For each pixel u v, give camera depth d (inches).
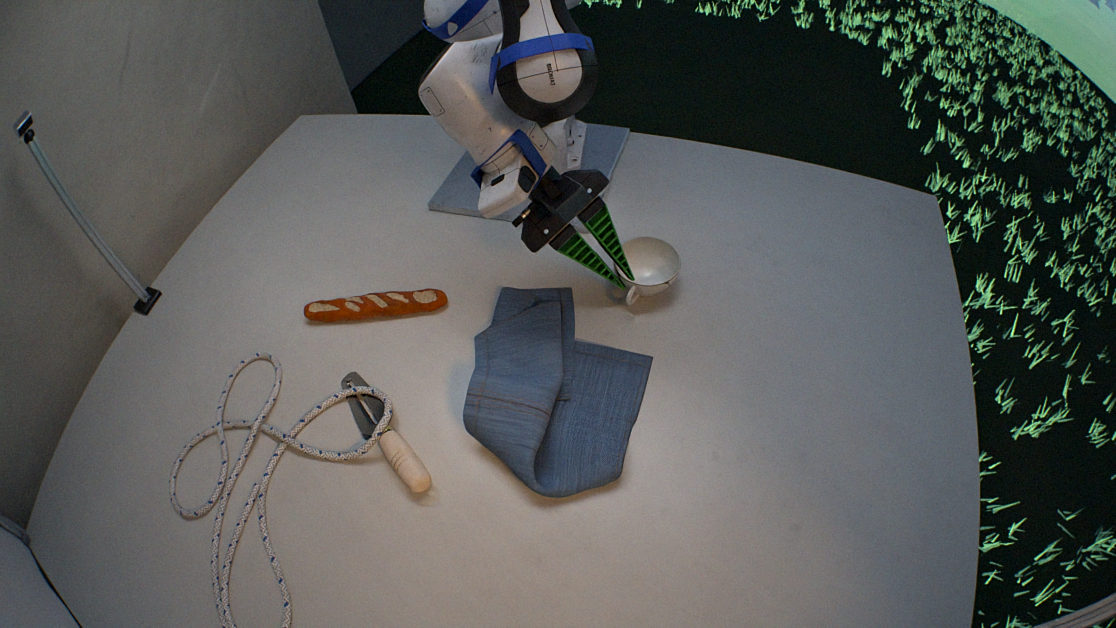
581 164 36.92
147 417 28.11
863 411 24.57
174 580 21.58
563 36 17.08
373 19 123.29
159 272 39.82
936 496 21.26
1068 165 90.64
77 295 30.78
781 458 23.73
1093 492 46.28
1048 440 53.29
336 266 34.17
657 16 136.45
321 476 25.18
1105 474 47.02
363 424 26.38
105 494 24.69
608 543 22.30
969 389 24.32
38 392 27.15
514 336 28.27
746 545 21.52
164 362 30.78
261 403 28.13
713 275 30.70
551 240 26.32
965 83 112.87
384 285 32.62
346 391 27.43
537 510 23.49
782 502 22.46
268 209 39.36
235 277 34.90
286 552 22.75
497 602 21.07
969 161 90.32
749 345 27.64
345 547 22.88
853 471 22.81
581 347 28.41
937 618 17.72
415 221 35.96
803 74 112.04
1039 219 79.00
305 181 40.97
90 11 22.74
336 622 20.65
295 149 44.62
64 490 24.76
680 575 21.10
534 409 24.19
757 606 19.83
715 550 21.57
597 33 130.62
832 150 92.92
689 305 29.56
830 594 19.58
